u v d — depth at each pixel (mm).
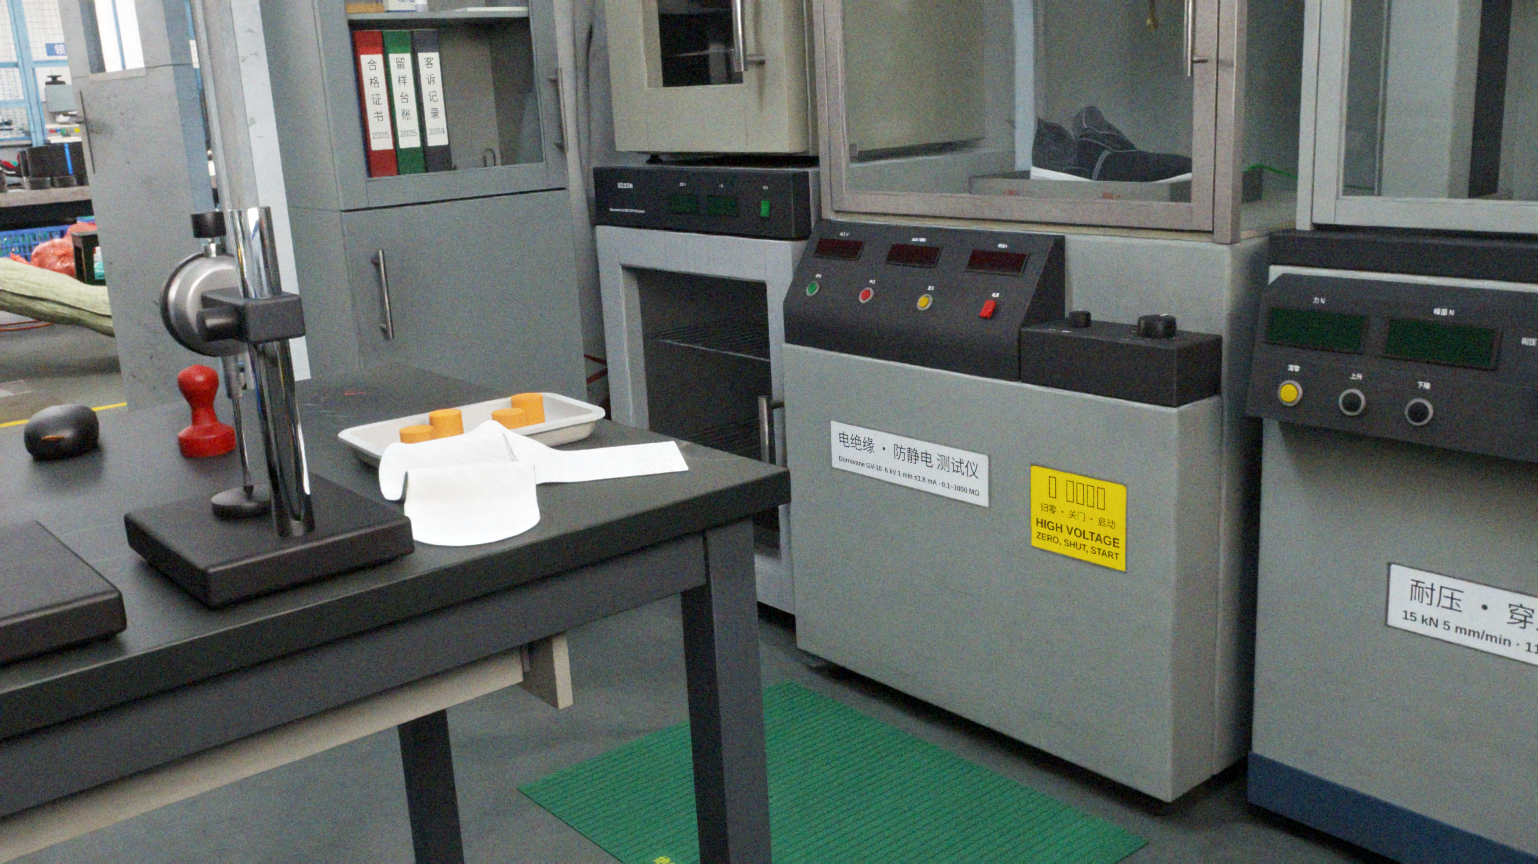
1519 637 1620
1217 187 1818
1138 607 1917
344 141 2600
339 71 2574
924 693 2296
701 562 959
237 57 2721
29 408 5096
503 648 868
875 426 2258
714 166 2724
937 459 2161
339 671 800
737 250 2590
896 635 2321
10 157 11668
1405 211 1655
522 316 2900
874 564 2328
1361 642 1778
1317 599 1815
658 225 2777
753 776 1017
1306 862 1881
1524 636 1616
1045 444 1988
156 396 3397
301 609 753
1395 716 1762
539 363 2944
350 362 2738
